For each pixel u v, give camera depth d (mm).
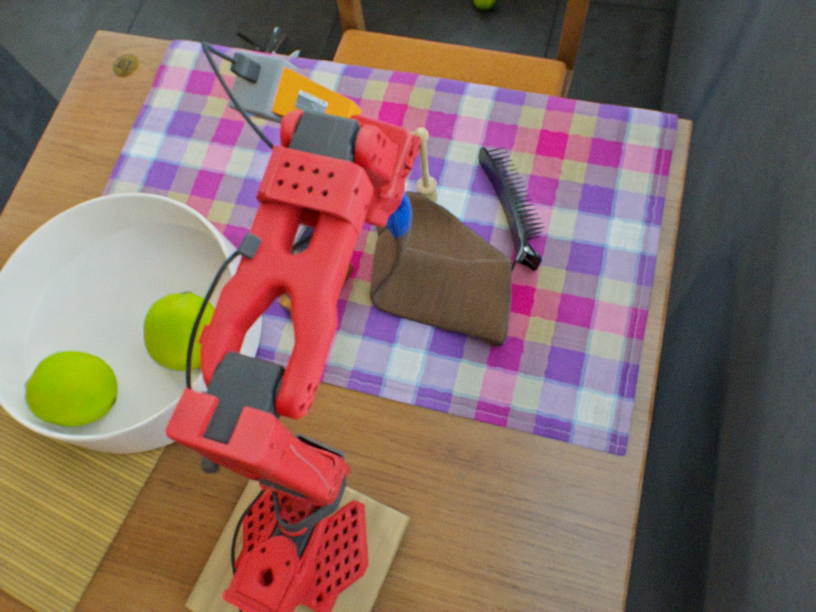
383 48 1016
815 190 541
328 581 461
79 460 536
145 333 507
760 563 492
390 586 483
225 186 621
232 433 275
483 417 519
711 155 914
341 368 545
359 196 300
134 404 544
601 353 528
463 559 484
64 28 1733
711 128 948
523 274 559
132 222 602
